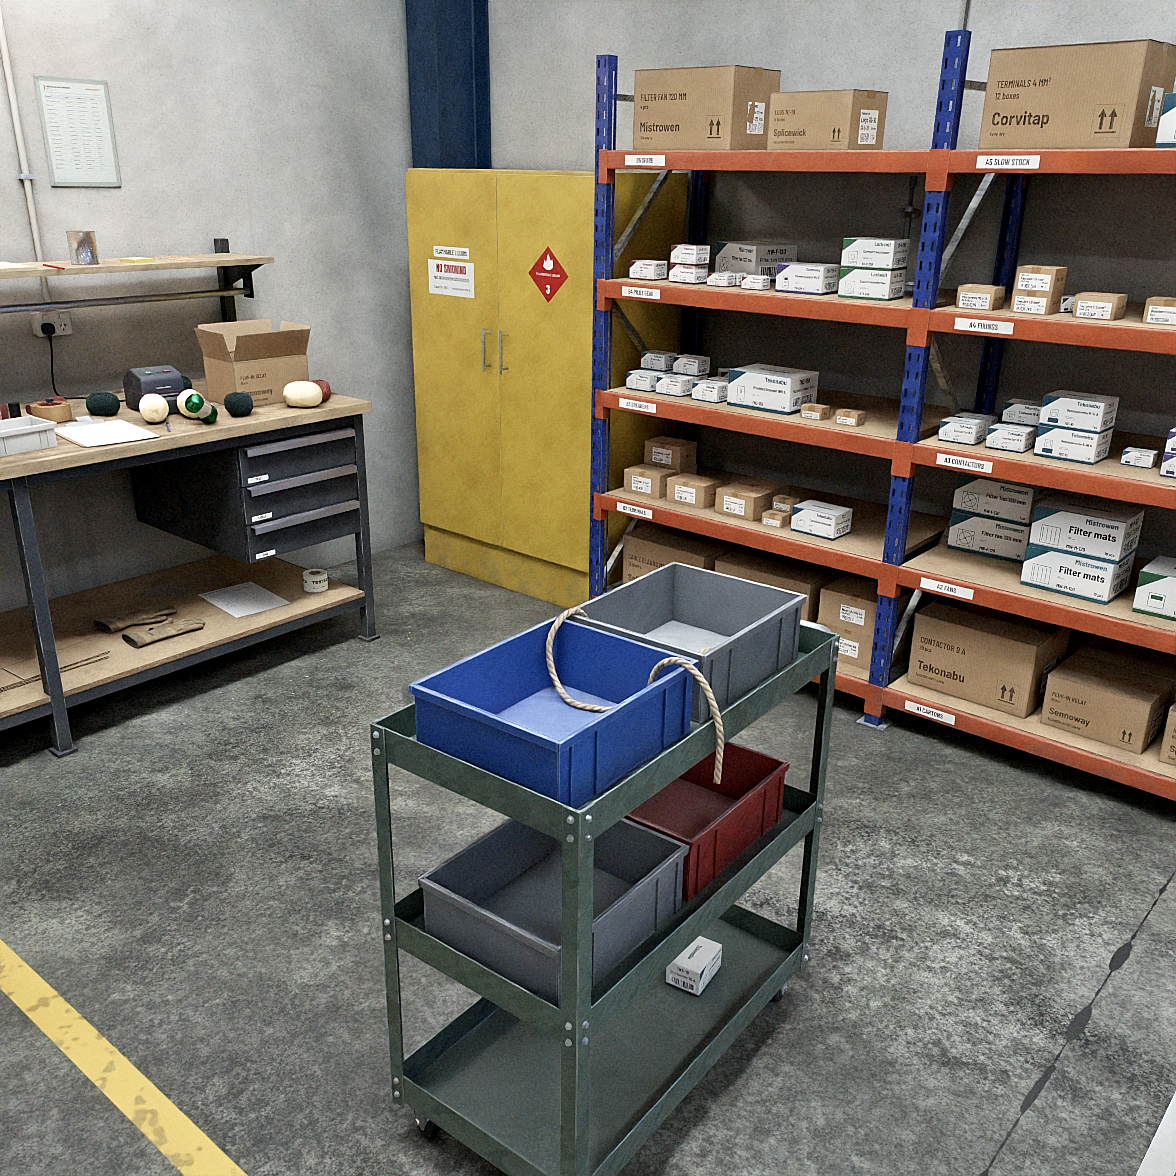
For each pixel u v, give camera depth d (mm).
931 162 3015
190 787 3209
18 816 3064
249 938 2593
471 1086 2040
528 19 4503
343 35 4376
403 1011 2376
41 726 3544
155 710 3652
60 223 3745
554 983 1709
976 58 3449
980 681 3422
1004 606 3212
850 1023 2360
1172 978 2512
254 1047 2279
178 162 3998
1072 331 2898
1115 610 3082
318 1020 2350
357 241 4650
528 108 4621
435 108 4552
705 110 3521
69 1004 2392
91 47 3691
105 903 2712
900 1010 2399
